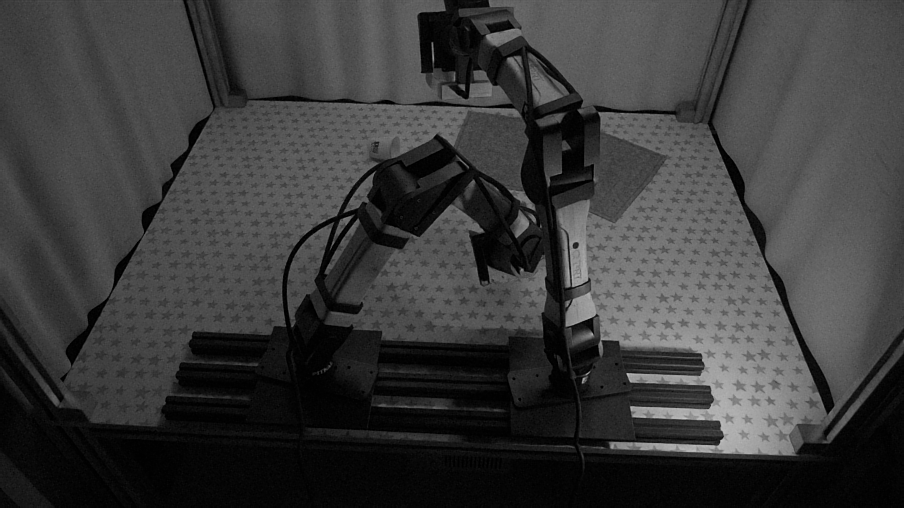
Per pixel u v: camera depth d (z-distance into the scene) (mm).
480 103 1765
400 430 1061
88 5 1165
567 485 1568
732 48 1606
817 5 1211
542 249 1077
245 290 1284
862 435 1016
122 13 1313
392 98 1777
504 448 1063
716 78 1631
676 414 1095
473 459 1548
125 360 1160
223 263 1336
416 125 1702
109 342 1188
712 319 1244
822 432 1031
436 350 1154
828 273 1134
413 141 1650
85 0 1155
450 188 896
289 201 1478
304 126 1693
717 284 1310
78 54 1172
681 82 1708
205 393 1114
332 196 1492
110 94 1266
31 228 1044
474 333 1214
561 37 1641
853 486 1480
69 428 1107
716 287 1304
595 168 895
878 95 1019
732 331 1224
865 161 1037
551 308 995
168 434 1110
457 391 1094
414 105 1770
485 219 1003
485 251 1217
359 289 978
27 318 1032
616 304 1269
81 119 1164
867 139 1039
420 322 1231
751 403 1111
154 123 1442
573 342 992
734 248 1385
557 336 998
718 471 1848
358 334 1163
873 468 1419
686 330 1224
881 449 1380
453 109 1758
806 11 1265
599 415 1051
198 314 1238
